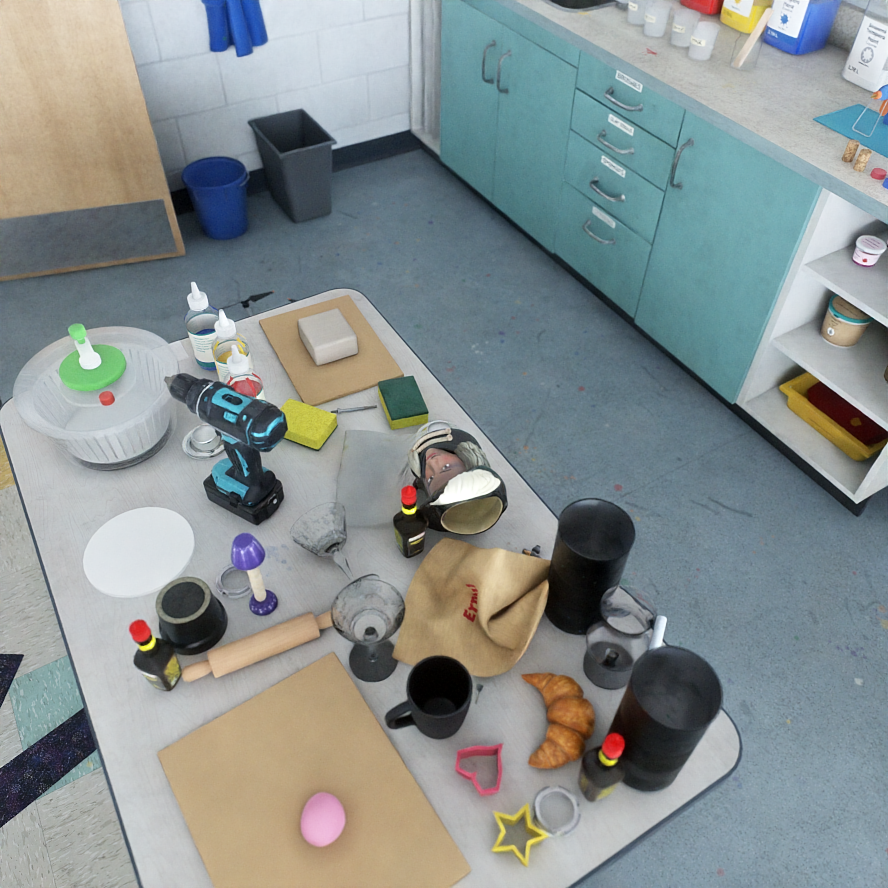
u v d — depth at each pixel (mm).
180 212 3168
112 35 2375
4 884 1538
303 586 1195
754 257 2052
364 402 1466
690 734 861
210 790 983
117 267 2921
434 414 1448
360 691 1083
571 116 2474
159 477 1335
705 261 2208
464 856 945
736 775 1703
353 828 955
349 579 1205
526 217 2902
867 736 1766
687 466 2303
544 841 957
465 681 1020
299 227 3122
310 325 1526
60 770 1681
